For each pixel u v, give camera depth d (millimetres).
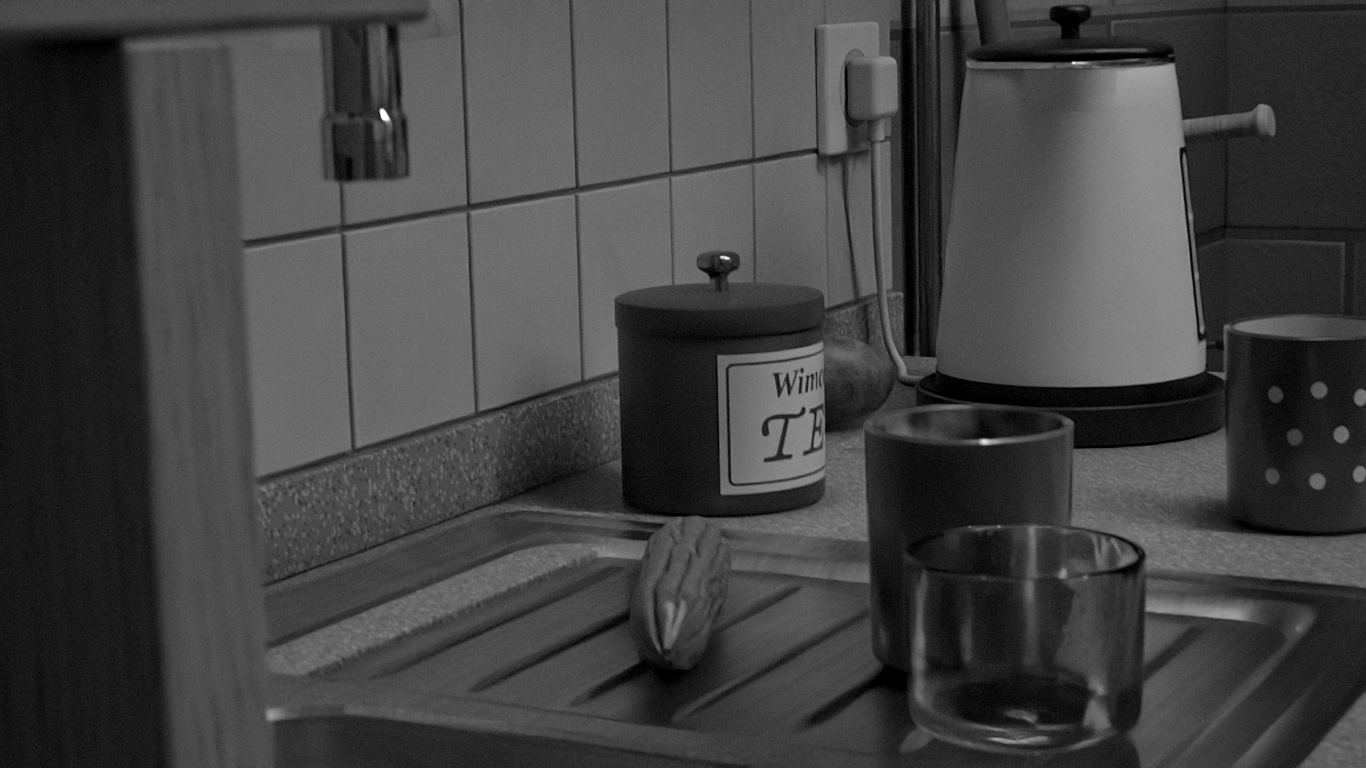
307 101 1101
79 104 425
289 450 1104
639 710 898
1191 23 2317
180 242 433
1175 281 1373
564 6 1292
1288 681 890
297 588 1064
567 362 1315
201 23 435
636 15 1360
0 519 449
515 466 1263
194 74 434
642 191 1377
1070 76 1333
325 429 1127
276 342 1092
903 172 1736
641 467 1216
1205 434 1384
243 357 450
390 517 1166
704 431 1194
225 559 449
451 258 1211
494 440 1244
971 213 1388
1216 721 845
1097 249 1351
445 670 958
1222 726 839
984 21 1770
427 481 1192
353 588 1068
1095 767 819
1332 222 2397
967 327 1390
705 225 1446
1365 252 2386
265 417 1088
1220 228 2446
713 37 1442
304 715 891
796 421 1206
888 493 915
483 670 956
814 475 1222
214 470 444
